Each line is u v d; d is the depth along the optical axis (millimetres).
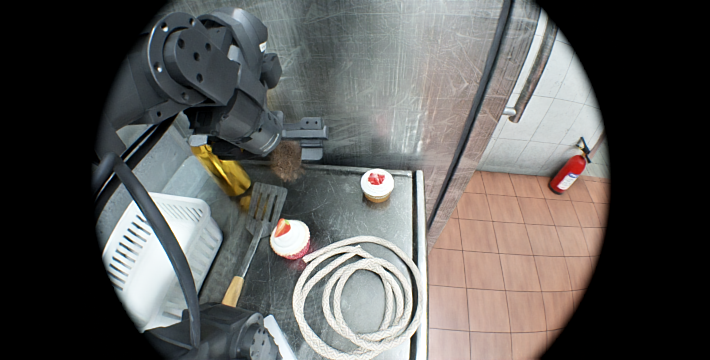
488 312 971
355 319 331
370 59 346
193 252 346
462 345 899
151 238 427
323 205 467
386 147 487
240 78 182
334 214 451
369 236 406
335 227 433
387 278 349
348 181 503
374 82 376
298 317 320
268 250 412
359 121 444
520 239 1178
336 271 373
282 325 331
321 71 374
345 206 461
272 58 269
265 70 256
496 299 1003
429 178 544
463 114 394
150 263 402
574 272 1017
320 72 376
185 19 120
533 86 360
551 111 1068
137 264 391
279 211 439
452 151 466
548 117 1099
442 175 528
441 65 334
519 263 1097
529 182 1414
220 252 415
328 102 421
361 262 365
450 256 1161
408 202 457
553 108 1052
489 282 1057
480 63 319
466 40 298
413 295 343
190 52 122
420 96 382
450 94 369
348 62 355
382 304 342
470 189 1418
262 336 232
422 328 306
